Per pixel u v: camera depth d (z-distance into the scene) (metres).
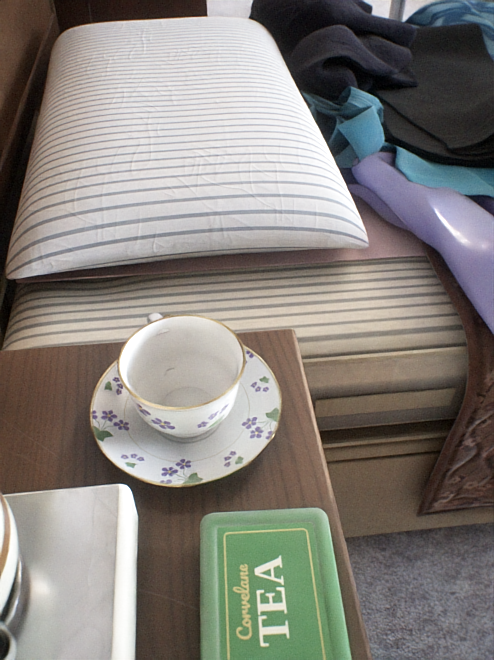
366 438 0.774
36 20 1.061
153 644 0.344
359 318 0.686
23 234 0.657
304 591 0.340
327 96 0.980
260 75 0.849
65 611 0.307
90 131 0.730
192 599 0.362
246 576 0.346
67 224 0.655
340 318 0.686
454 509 0.874
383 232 0.790
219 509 0.404
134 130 0.729
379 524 0.948
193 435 0.436
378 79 1.027
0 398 0.470
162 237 0.670
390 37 1.072
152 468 0.407
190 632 0.349
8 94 0.852
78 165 0.689
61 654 0.293
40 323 0.677
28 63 0.980
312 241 0.694
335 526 0.395
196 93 0.798
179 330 0.443
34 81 1.011
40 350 0.507
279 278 0.730
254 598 0.337
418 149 0.864
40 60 1.068
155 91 0.801
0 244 1.045
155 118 0.749
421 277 0.733
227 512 0.376
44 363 0.496
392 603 0.962
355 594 0.365
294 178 0.690
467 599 0.967
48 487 0.415
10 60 0.876
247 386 0.462
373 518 0.931
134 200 0.665
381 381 0.696
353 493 0.867
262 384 0.459
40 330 0.670
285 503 0.407
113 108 0.764
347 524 0.935
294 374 0.489
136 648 0.342
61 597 0.312
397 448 0.796
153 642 0.345
